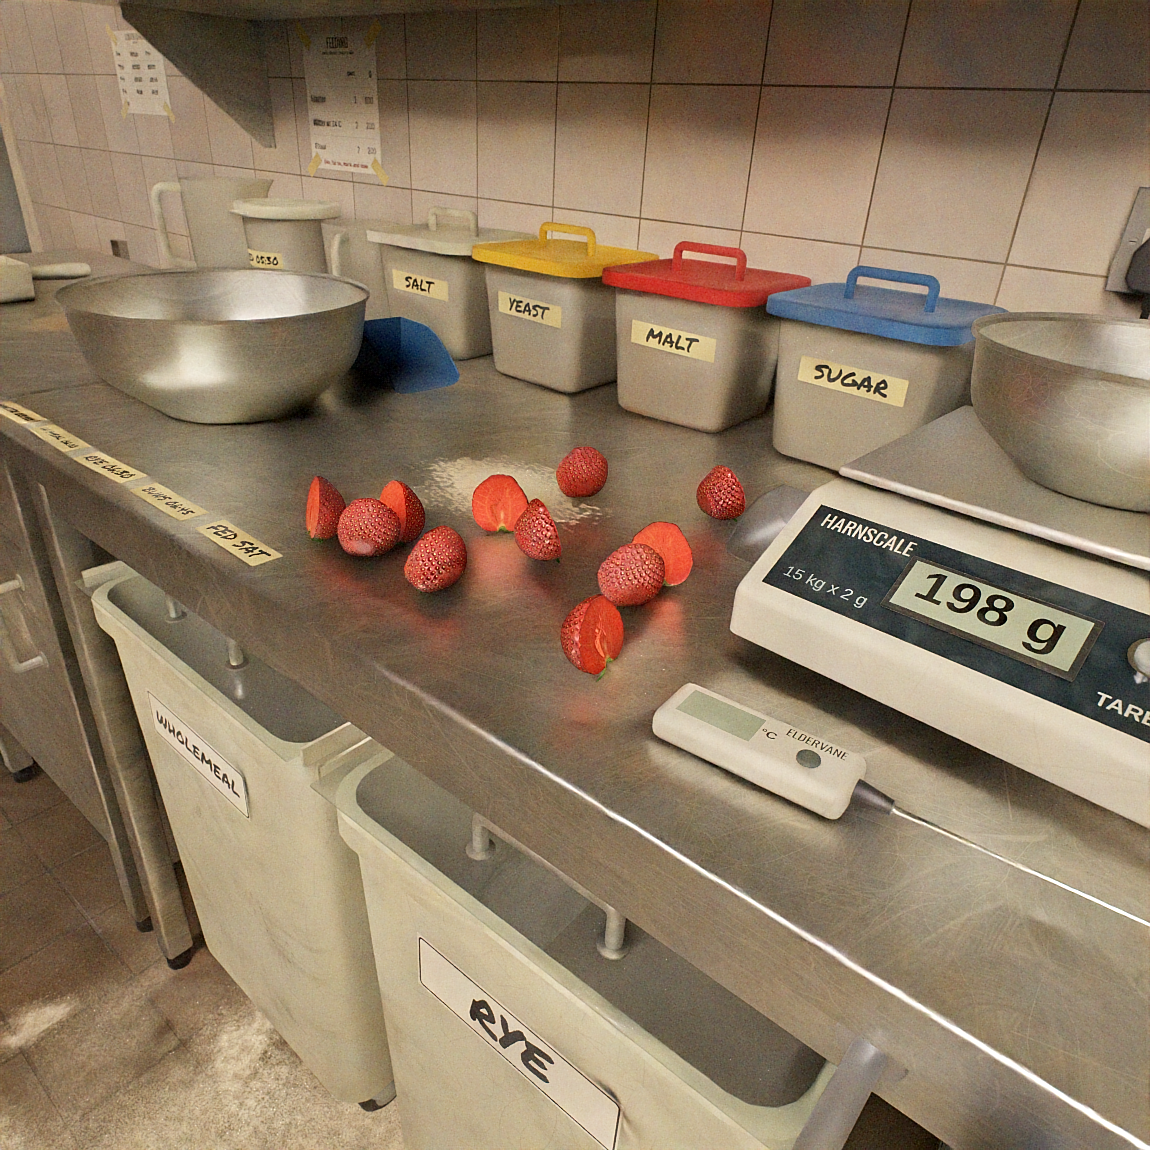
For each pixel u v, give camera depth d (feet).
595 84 3.495
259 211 4.179
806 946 1.117
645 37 3.285
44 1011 3.955
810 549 1.653
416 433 2.806
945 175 2.776
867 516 1.667
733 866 1.210
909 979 1.061
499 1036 2.015
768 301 2.568
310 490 2.078
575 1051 1.824
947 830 1.248
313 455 2.580
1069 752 1.301
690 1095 1.538
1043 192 2.618
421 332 3.438
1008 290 2.771
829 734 1.490
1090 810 1.350
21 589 3.535
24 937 4.301
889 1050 1.084
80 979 4.110
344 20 4.295
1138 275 2.358
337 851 2.571
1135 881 1.222
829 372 2.536
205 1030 3.914
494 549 2.072
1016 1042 0.993
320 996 2.939
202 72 4.578
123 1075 3.715
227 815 2.877
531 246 3.397
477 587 1.899
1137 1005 1.044
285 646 1.839
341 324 2.698
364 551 1.931
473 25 3.791
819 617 1.551
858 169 2.944
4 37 6.787
